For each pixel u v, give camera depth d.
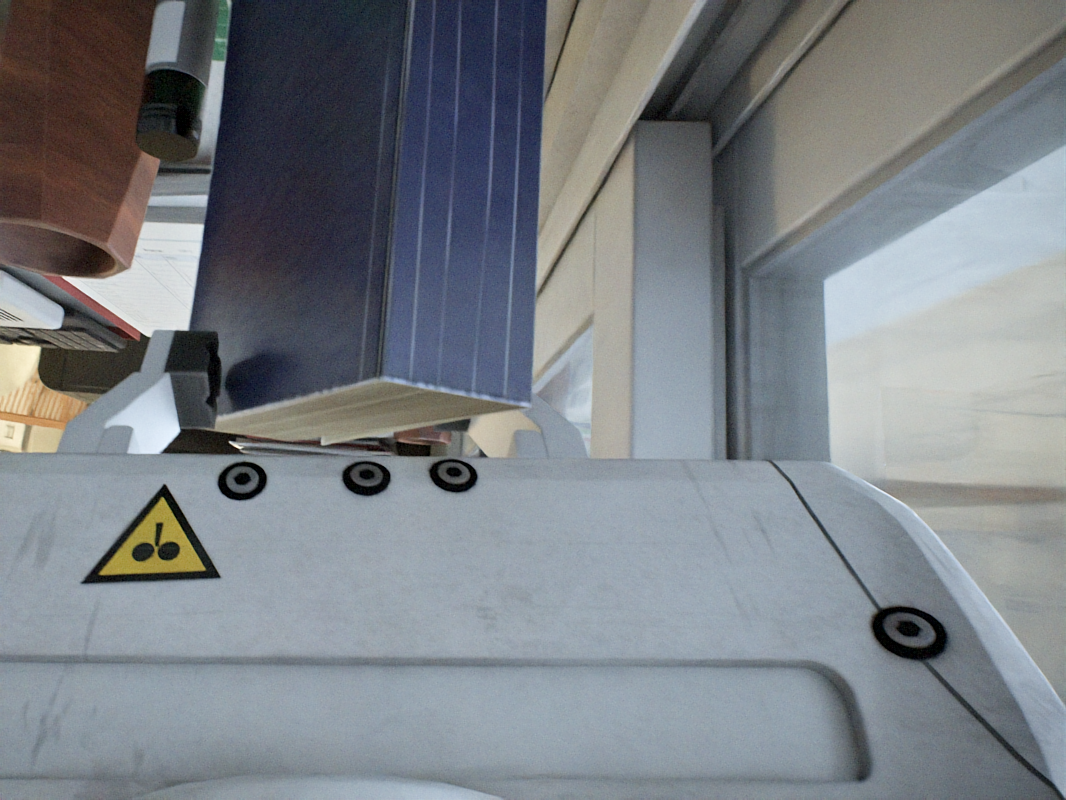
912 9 0.157
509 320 0.117
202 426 0.164
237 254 0.184
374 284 0.113
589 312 0.297
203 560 0.107
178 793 0.075
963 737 0.088
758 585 0.106
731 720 0.094
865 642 0.100
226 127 0.214
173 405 0.158
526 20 0.128
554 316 0.372
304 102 0.157
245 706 0.094
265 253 0.164
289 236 0.151
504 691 0.096
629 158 0.251
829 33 0.189
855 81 0.176
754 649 0.099
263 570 0.107
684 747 0.092
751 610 0.103
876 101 0.167
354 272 0.120
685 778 0.089
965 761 0.086
